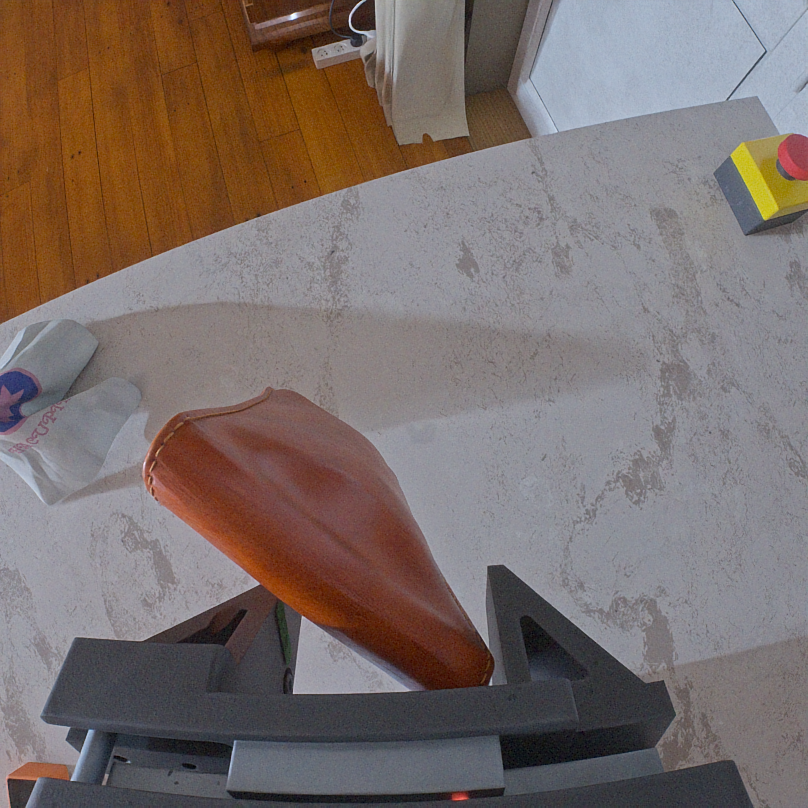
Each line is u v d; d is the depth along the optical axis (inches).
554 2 41.61
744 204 16.23
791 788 13.94
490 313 16.46
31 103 58.53
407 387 16.13
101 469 15.82
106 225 55.32
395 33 42.16
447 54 48.10
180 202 55.56
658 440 15.82
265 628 4.19
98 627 15.06
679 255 16.76
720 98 28.54
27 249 55.11
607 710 3.59
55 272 54.56
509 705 2.83
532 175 17.21
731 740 14.28
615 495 15.59
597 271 16.66
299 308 16.54
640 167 17.28
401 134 56.22
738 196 16.37
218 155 56.41
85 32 60.25
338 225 16.96
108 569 15.34
